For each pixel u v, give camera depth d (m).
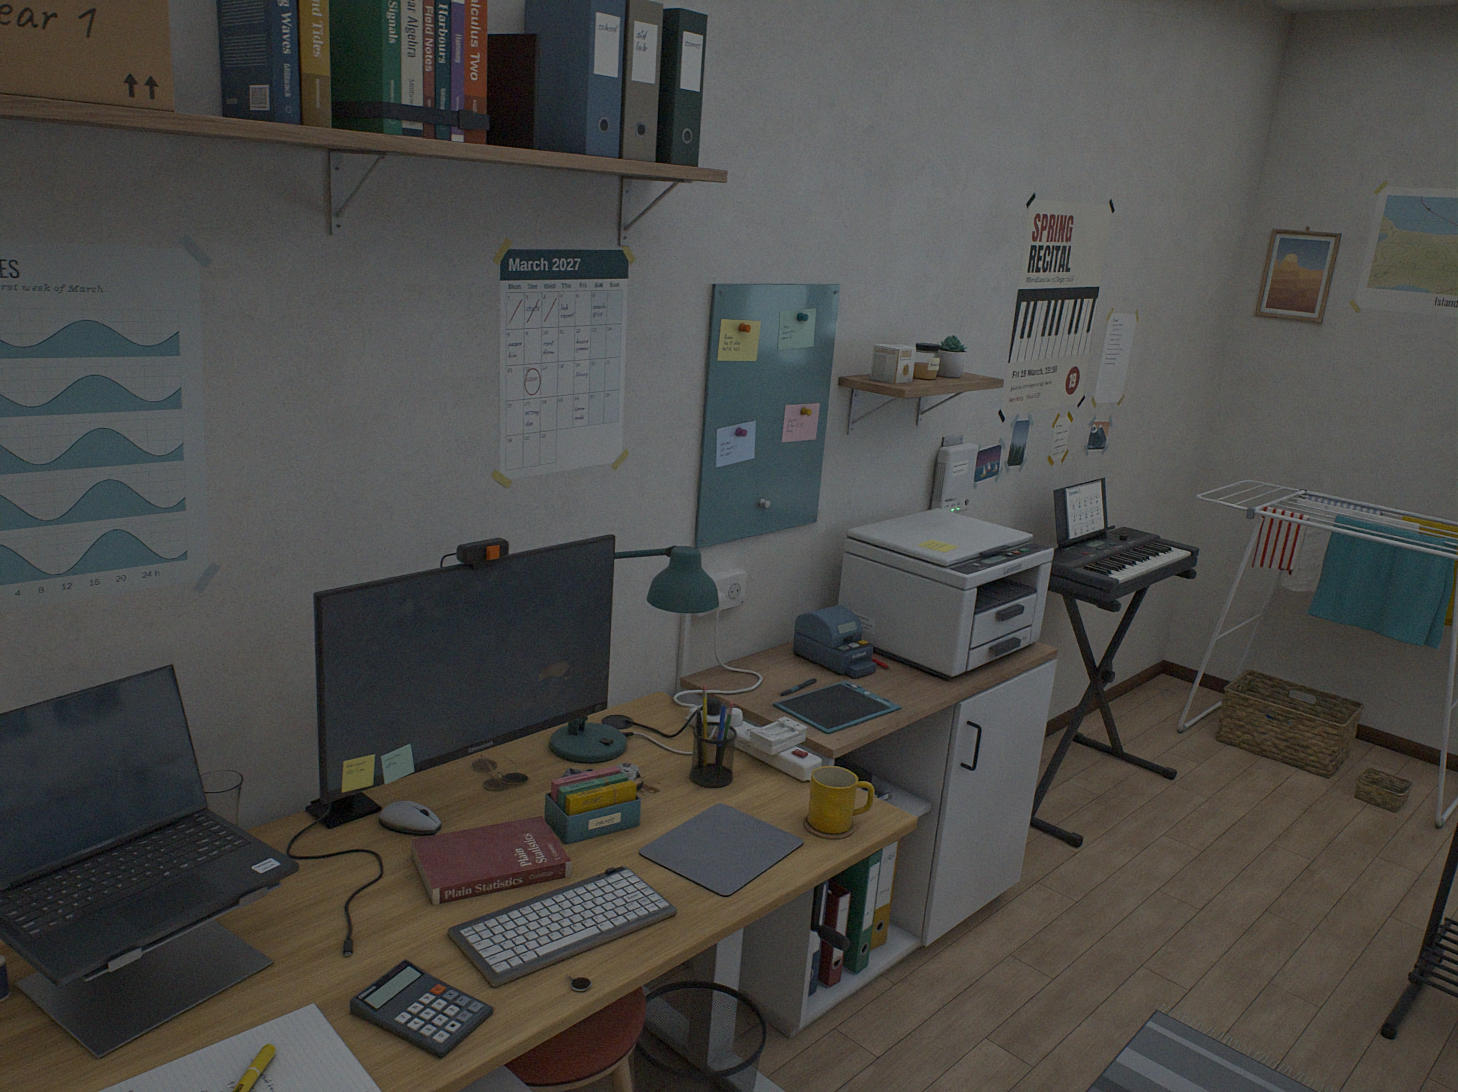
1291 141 4.224
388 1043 1.447
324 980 1.551
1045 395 3.555
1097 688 3.686
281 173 1.705
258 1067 1.369
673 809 2.052
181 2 1.551
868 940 2.707
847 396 2.834
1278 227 4.302
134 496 1.669
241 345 1.727
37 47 1.283
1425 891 3.372
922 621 2.729
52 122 1.439
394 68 1.602
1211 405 4.552
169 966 1.546
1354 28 4.027
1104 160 3.450
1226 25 3.803
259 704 1.899
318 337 1.811
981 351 3.226
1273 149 4.271
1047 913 3.121
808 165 2.522
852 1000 2.718
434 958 1.611
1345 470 4.276
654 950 1.665
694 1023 2.422
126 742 1.587
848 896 2.601
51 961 1.331
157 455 1.678
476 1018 1.486
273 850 1.581
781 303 2.555
